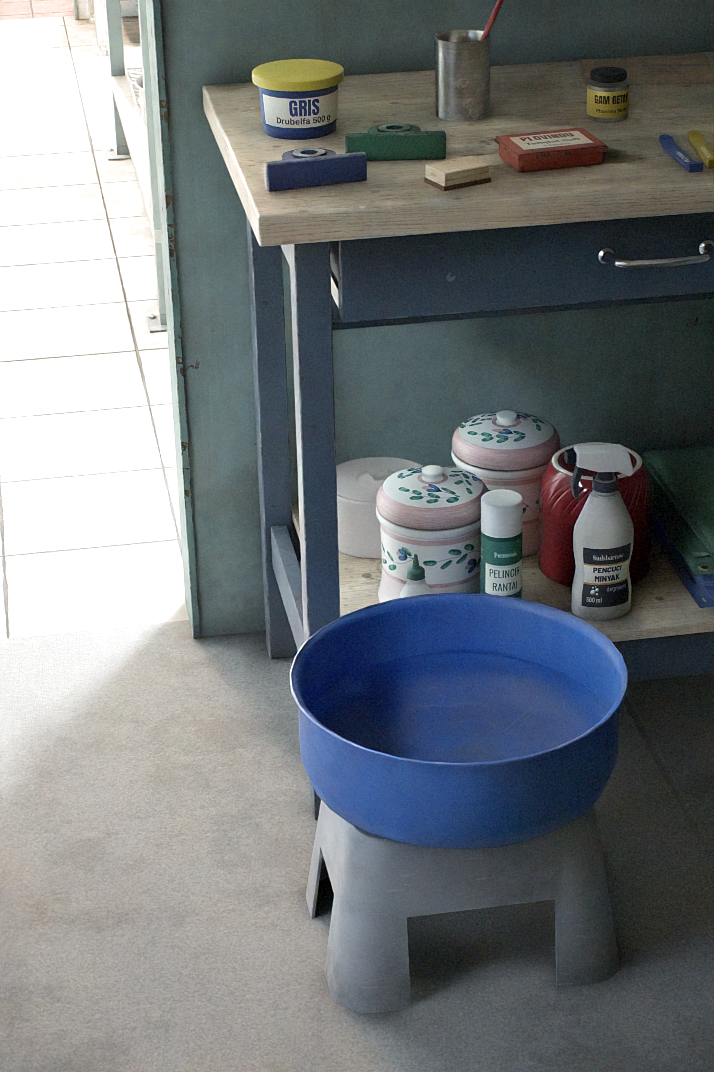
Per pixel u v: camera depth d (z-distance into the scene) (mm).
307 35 2971
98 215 5286
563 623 2638
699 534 2944
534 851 2505
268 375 3086
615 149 2650
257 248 2997
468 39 2798
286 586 3057
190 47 2951
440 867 2491
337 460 3269
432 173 2527
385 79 2977
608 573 2846
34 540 3683
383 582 2924
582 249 2593
